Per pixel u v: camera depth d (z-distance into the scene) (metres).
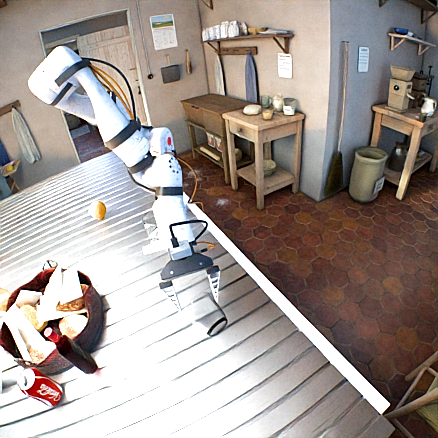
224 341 0.561
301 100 2.006
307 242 1.977
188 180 2.924
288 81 2.025
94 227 0.956
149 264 0.776
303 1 1.449
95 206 0.929
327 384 0.448
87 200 1.131
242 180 2.803
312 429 0.380
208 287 0.690
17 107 2.090
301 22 1.578
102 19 3.072
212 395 0.462
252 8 1.897
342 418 0.386
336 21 1.403
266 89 2.314
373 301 1.478
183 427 0.411
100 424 0.407
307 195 2.472
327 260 1.809
